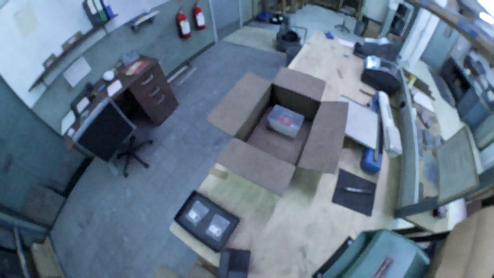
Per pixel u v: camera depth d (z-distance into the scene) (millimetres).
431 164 592
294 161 616
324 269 387
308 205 525
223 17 2703
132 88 1307
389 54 861
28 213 677
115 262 987
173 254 1105
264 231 488
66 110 1113
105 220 1224
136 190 1431
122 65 1466
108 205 1321
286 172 440
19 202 581
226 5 2574
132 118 1983
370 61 814
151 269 1005
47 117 902
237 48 2761
